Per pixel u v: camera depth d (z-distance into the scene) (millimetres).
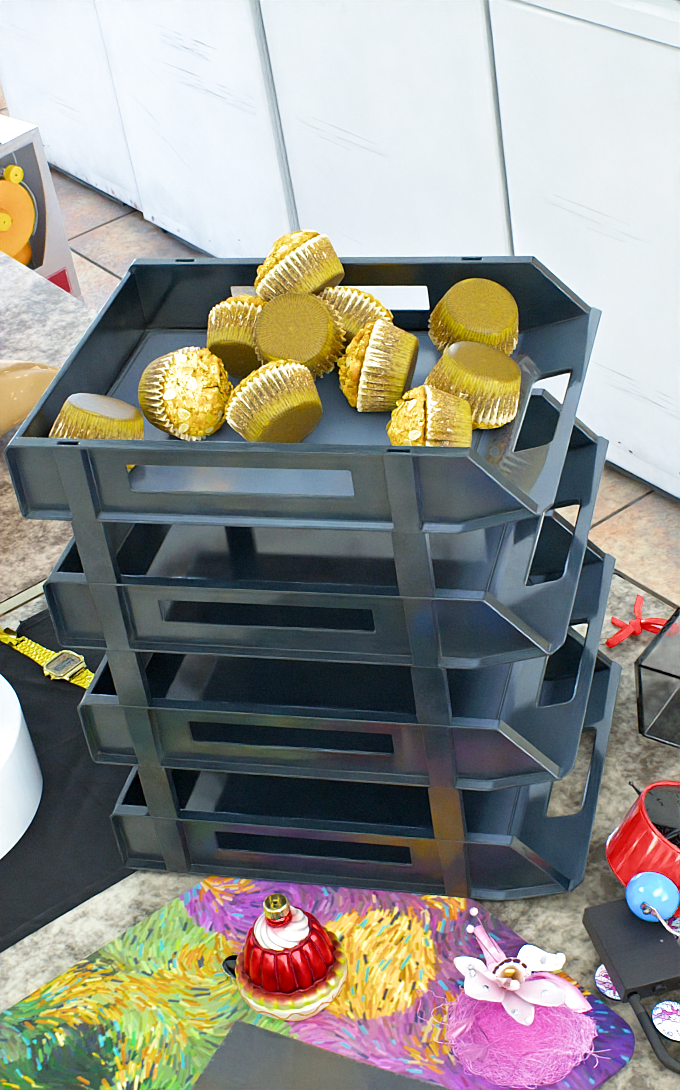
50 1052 1263
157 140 4090
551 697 1483
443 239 3358
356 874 1347
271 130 3664
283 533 1337
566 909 1306
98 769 1495
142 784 1331
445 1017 1239
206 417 1225
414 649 1189
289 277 1263
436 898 1326
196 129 3914
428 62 3139
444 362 1191
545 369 1249
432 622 1172
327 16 3327
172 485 1206
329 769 1287
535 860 1286
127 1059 1249
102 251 4321
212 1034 1256
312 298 1223
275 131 3670
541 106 2943
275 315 1225
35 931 1362
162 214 4248
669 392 3022
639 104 2750
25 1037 1277
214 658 1405
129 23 3937
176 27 3775
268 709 1261
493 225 3207
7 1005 1309
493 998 1193
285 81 3553
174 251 4267
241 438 1243
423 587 1157
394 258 1308
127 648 1250
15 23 4456
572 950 1276
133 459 1160
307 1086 1208
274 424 1188
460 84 3094
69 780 1487
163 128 4038
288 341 1222
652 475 3168
